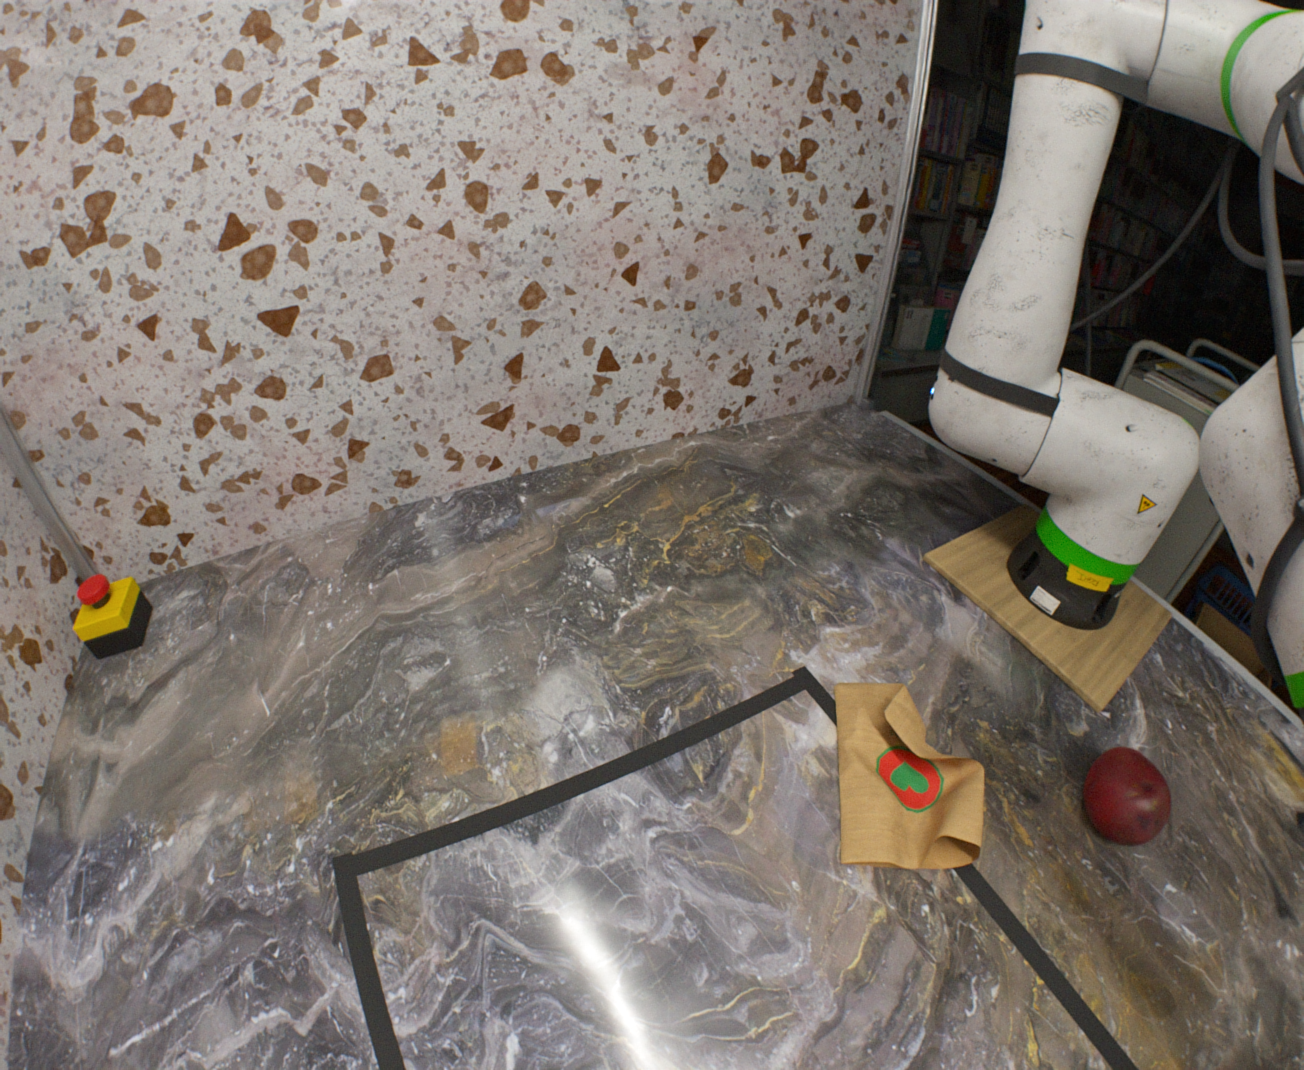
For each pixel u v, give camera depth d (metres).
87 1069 0.159
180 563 0.557
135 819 0.316
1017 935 0.284
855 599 0.563
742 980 0.282
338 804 0.363
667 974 0.286
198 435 0.494
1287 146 0.148
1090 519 0.461
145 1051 0.185
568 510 0.677
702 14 0.464
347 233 0.463
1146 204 3.072
